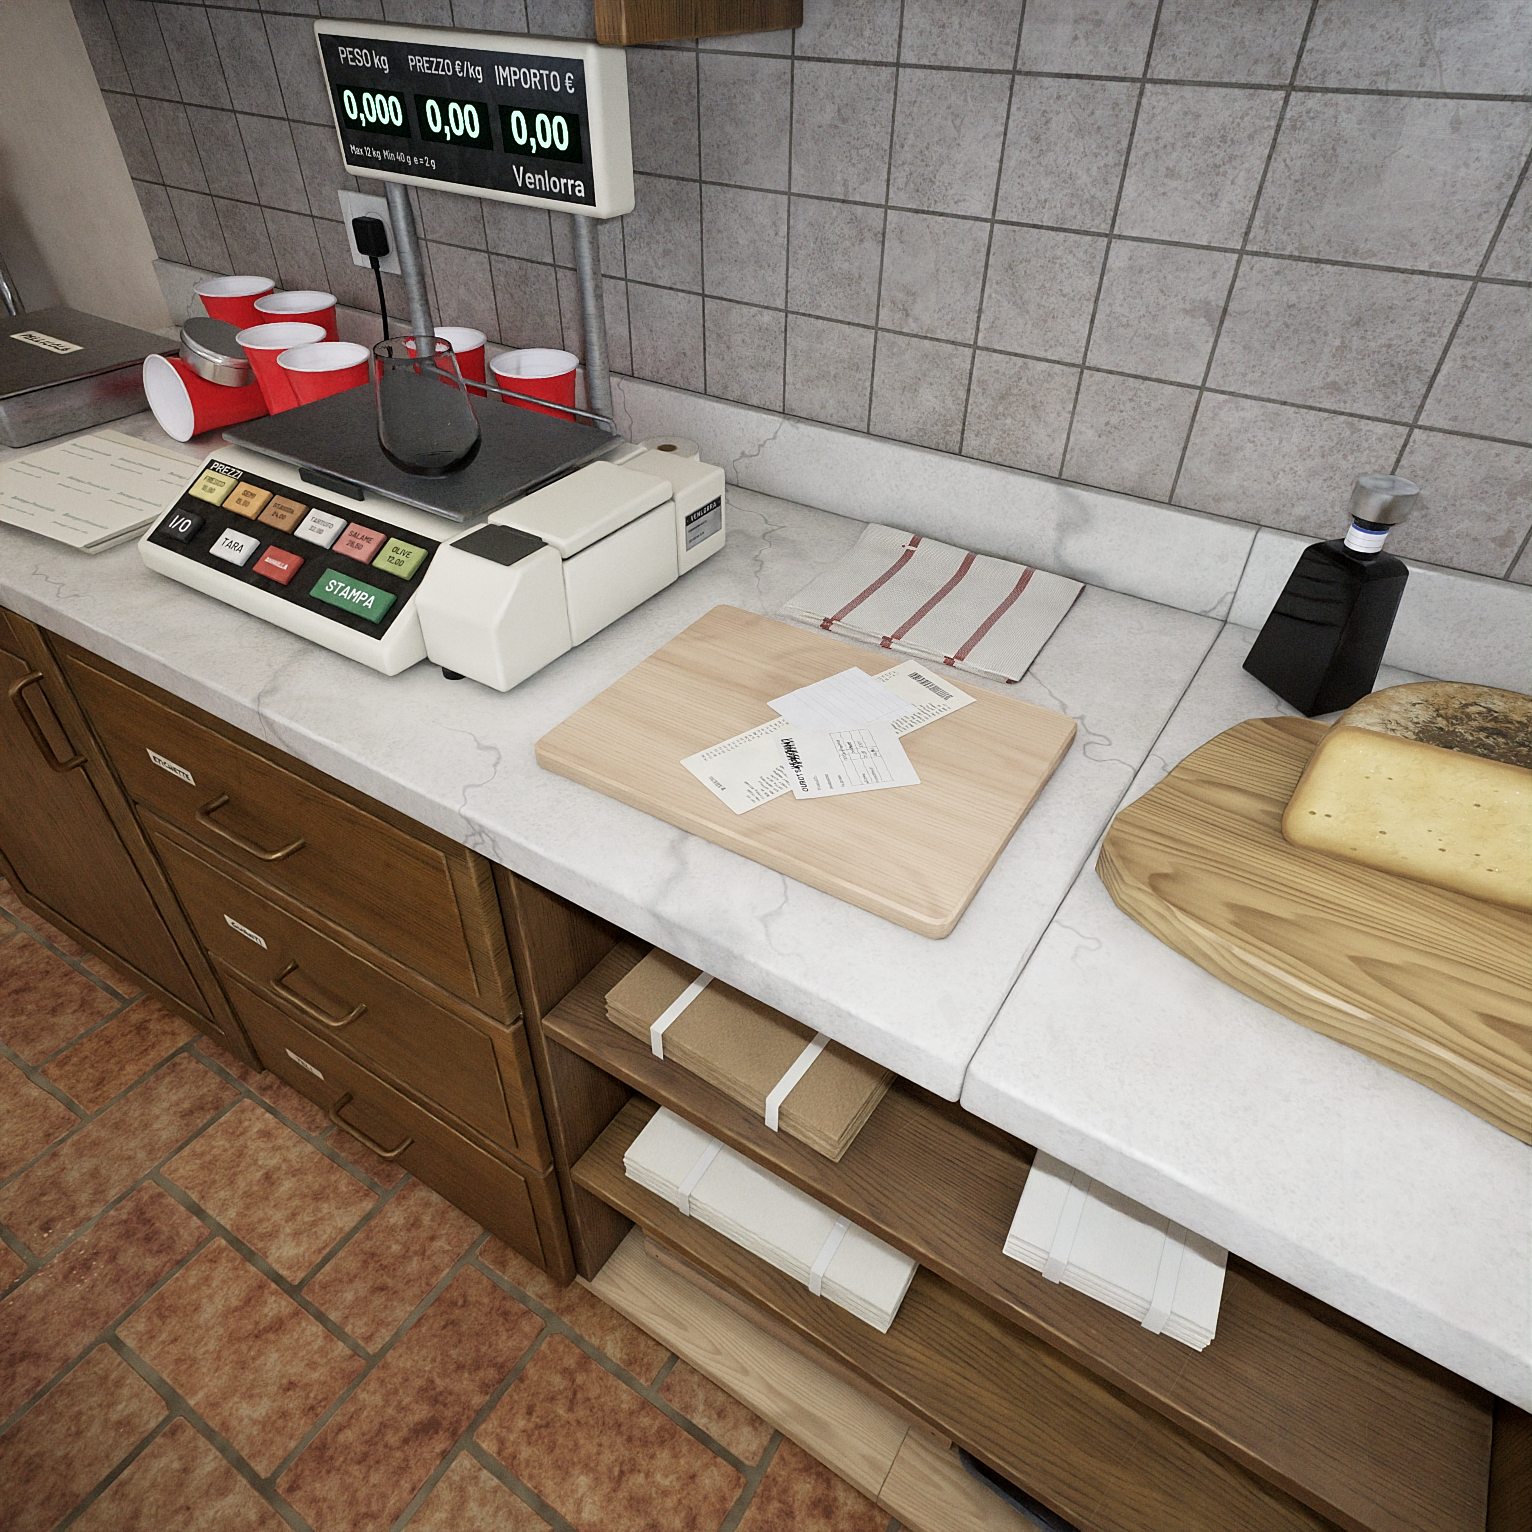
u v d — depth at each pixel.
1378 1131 0.544
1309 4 0.712
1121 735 0.812
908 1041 0.588
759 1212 1.005
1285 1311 0.736
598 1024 0.919
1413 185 0.731
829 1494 1.187
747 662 0.856
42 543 1.043
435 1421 1.241
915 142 0.892
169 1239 1.410
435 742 0.796
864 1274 0.960
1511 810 0.595
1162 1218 0.756
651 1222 1.037
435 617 0.826
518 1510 1.173
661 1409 1.253
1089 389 0.919
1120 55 0.782
